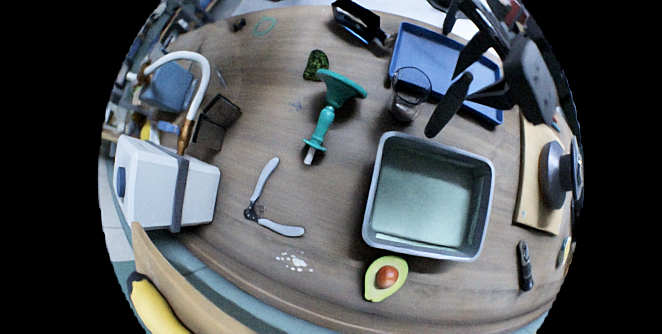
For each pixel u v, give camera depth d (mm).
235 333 98
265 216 389
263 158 400
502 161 333
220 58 453
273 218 387
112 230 147
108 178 270
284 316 303
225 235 400
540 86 57
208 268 340
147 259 115
